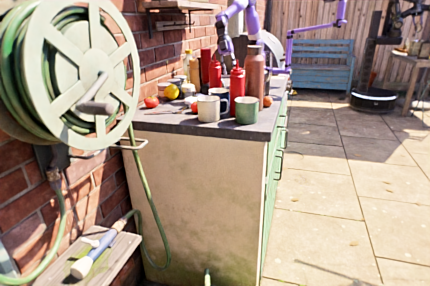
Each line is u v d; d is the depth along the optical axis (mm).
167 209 1181
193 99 1147
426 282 1381
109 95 723
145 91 1292
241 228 1107
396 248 1586
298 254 1566
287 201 2023
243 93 1019
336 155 2665
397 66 4726
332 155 2667
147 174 1132
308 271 1459
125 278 1260
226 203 1077
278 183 2245
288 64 1418
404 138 2995
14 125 627
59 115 568
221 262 1221
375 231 1714
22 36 543
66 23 590
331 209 1924
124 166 1151
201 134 982
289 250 1595
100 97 681
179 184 1105
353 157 2620
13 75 552
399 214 1855
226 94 1081
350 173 2369
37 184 789
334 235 1694
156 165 1099
